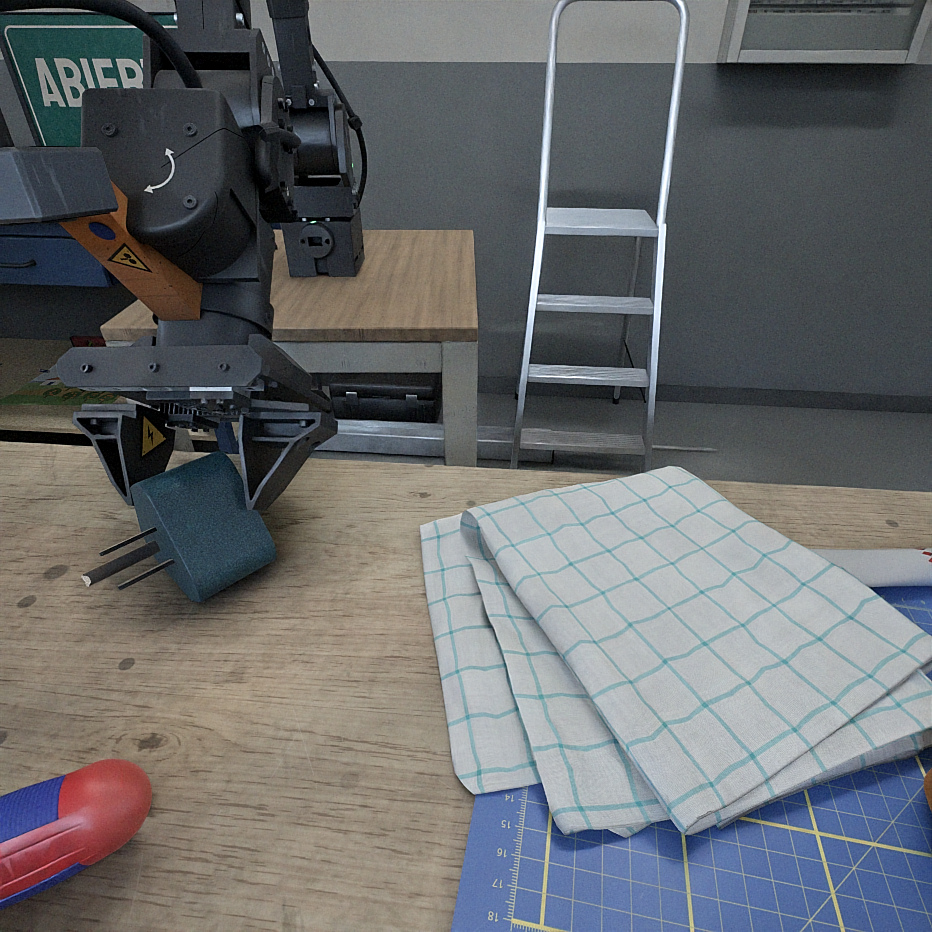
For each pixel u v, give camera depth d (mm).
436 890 209
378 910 204
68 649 294
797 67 1759
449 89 1870
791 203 1965
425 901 206
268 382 297
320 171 670
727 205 1986
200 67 348
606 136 1904
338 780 241
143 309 641
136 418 323
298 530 370
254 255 302
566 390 2420
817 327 2190
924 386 2281
